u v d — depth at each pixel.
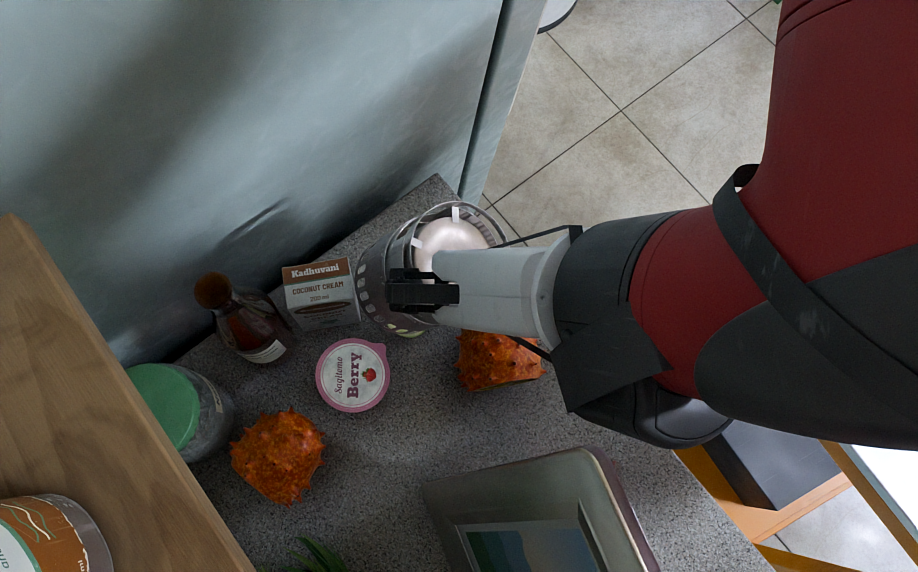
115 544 0.275
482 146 0.801
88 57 0.304
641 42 1.597
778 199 0.209
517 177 1.539
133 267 0.499
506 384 0.606
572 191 1.525
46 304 0.299
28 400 0.290
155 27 0.315
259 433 0.570
